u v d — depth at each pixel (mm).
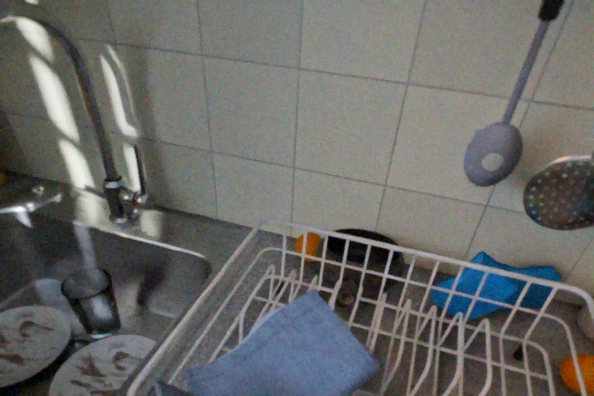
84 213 759
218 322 568
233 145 657
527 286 492
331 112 572
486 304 555
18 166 859
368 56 512
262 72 568
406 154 575
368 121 563
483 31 459
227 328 560
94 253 768
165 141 696
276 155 643
